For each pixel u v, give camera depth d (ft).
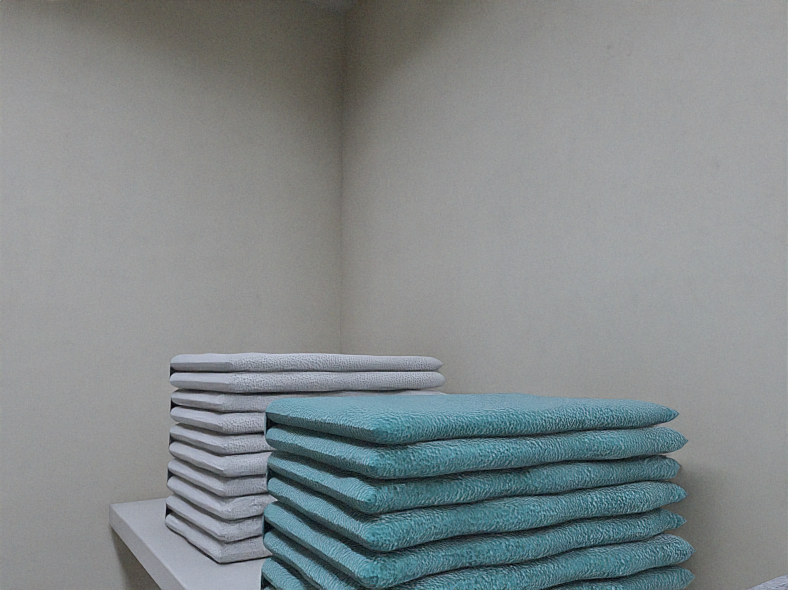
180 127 2.769
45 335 2.419
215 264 2.790
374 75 2.959
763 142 1.429
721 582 1.444
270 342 2.889
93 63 2.607
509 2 2.187
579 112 1.886
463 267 2.301
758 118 1.442
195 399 1.902
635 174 1.705
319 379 1.868
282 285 2.948
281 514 1.336
